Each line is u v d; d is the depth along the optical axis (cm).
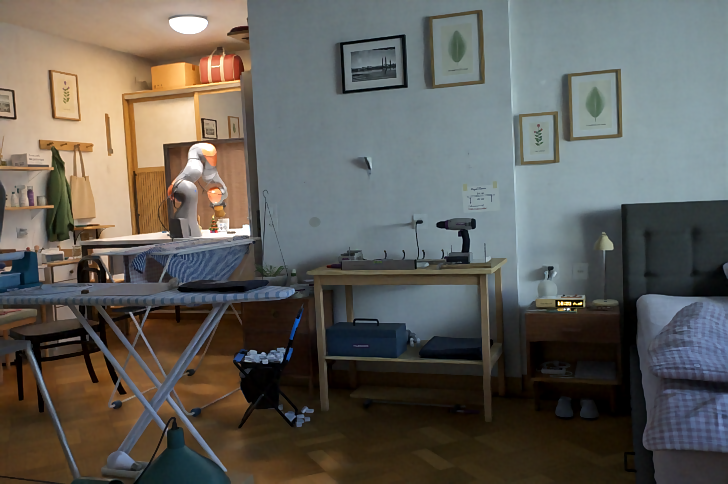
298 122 433.0
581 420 349.2
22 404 427.9
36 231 598.0
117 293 228.7
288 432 353.2
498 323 393.6
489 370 351.4
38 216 600.4
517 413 364.8
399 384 423.5
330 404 396.6
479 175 398.0
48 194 605.9
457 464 301.6
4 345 213.0
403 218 415.5
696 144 364.9
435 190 407.4
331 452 323.0
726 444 161.5
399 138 412.0
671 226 354.6
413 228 413.9
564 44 382.6
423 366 419.3
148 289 235.2
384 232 420.2
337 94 422.8
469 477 287.5
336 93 422.9
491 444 322.9
